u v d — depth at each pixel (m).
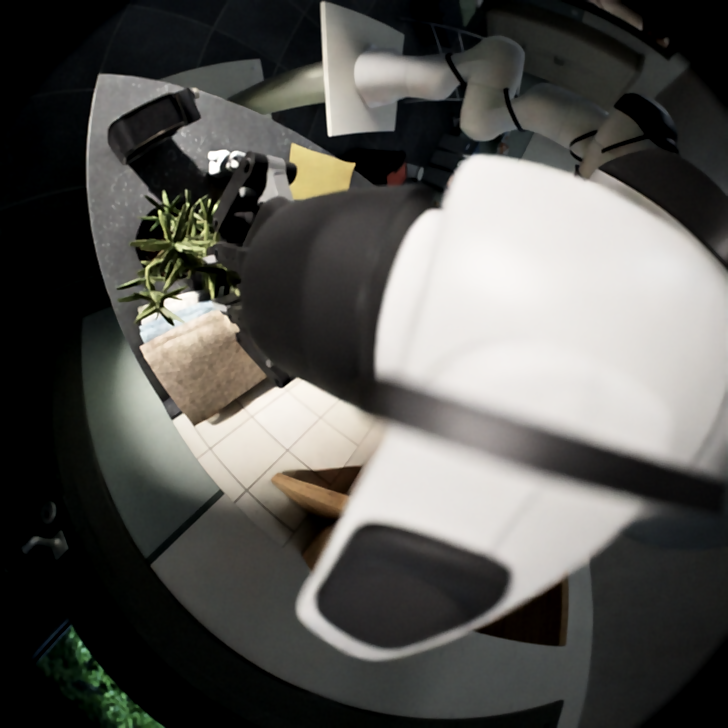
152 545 0.142
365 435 0.515
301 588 0.211
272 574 0.212
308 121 0.595
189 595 0.120
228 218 0.068
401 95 0.193
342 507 0.193
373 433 0.537
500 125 0.163
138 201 0.100
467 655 0.136
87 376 0.223
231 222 0.075
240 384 0.365
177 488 0.237
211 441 0.333
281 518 0.292
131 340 0.200
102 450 0.176
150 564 0.118
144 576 0.093
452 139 1.483
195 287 0.278
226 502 0.270
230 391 0.346
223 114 0.095
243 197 0.055
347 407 0.564
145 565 0.107
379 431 0.549
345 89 0.176
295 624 0.157
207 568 0.170
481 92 0.115
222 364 0.291
